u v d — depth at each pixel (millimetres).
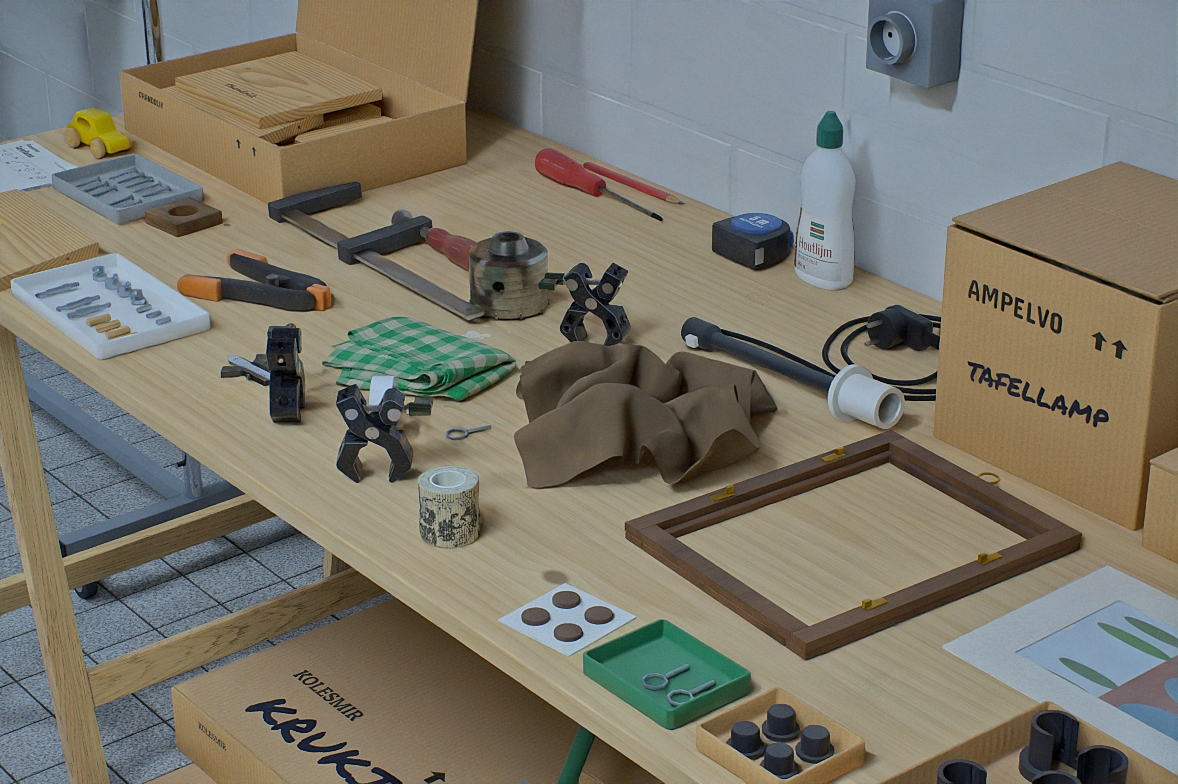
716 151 2528
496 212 2531
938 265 2308
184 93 2752
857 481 1959
